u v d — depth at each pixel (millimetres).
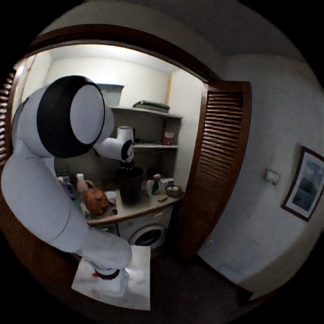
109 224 723
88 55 649
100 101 103
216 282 637
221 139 672
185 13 212
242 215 692
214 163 735
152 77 1229
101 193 725
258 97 514
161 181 1276
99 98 100
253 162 637
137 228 914
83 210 707
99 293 153
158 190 1154
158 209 946
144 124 1413
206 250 932
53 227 73
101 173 1277
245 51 403
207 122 723
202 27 328
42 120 51
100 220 671
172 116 1170
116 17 158
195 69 549
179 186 1233
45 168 87
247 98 464
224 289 483
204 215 802
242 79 576
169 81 1349
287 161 395
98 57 751
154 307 354
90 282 195
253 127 609
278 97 368
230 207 800
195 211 874
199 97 992
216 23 235
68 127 69
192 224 919
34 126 51
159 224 1065
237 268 572
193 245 912
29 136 53
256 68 426
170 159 1486
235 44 382
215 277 721
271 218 460
